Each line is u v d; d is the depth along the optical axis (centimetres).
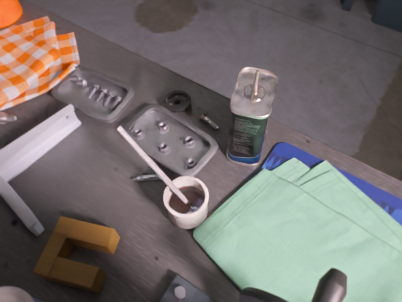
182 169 45.1
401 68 180.2
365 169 46.3
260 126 39.6
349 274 37.8
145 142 49.0
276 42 193.3
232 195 44.6
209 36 197.3
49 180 46.5
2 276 39.8
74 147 49.3
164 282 39.0
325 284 26.3
